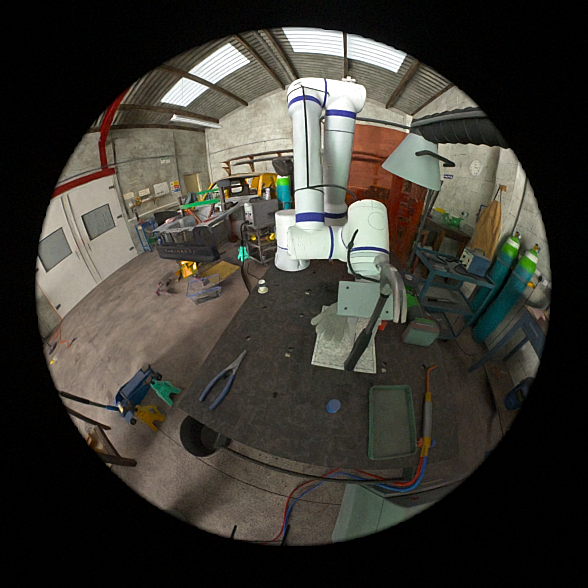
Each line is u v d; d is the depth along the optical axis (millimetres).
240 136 4424
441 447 175
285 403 345
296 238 417
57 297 1159
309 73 2119
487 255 1049
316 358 444
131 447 472
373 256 298
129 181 2554
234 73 1787
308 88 267
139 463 399
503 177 577
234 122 4052
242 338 508
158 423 729
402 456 183
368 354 442
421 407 283
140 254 3598
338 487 496
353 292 325
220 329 1571
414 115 2286
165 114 2217
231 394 357
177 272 2531
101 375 856
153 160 3002
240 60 1366
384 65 1041
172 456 557
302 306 627
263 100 3378
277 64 1796
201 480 476
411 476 158
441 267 890
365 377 387
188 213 2352
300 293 690
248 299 664
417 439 211
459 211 1745
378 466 193
